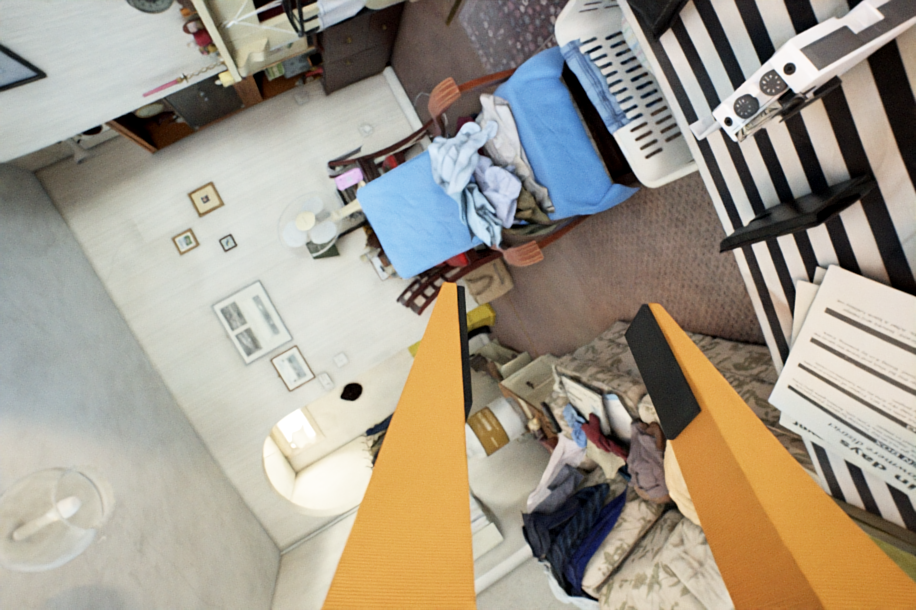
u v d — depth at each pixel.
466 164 1.485
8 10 1.137
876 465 0.355
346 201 2.673
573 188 1.426
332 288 3.197
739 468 0.068
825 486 0.435
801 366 0.377
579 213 1.461
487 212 1.573
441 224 2.011
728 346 1.461
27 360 1.826
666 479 1.223
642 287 1.875
